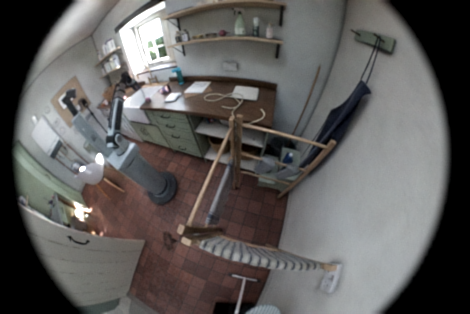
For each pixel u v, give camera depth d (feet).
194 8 1.584
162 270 2.941
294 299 1.133
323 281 0.853
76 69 2.077
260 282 2.794
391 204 0.494
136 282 2.289
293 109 4.142
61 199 1.770
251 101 3.255
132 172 2.901
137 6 1.401
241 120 2.064
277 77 3.397
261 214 4.336
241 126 2.183
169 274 2.884
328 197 2.005
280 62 2.944
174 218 4.269
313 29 1.683
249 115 2.898
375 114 0.960
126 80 2.359
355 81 1.376
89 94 3.961
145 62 4.683
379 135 0.893
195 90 3.770
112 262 1.719
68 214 2.122
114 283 1.355
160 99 3.685
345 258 0.834
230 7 1.834
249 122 2.807
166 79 4.629
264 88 3.737
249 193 4.841
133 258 2.735
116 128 2.312
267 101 3.260
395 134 0.576
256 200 4.664
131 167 2.805
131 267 2.501
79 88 2.957
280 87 3.650
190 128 3.866
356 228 0.945
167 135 4.762
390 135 0.670
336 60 1.968
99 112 5.304
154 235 3.779
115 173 5.388
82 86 3.148
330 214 1.728
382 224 0.523
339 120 1.658
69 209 2.291
